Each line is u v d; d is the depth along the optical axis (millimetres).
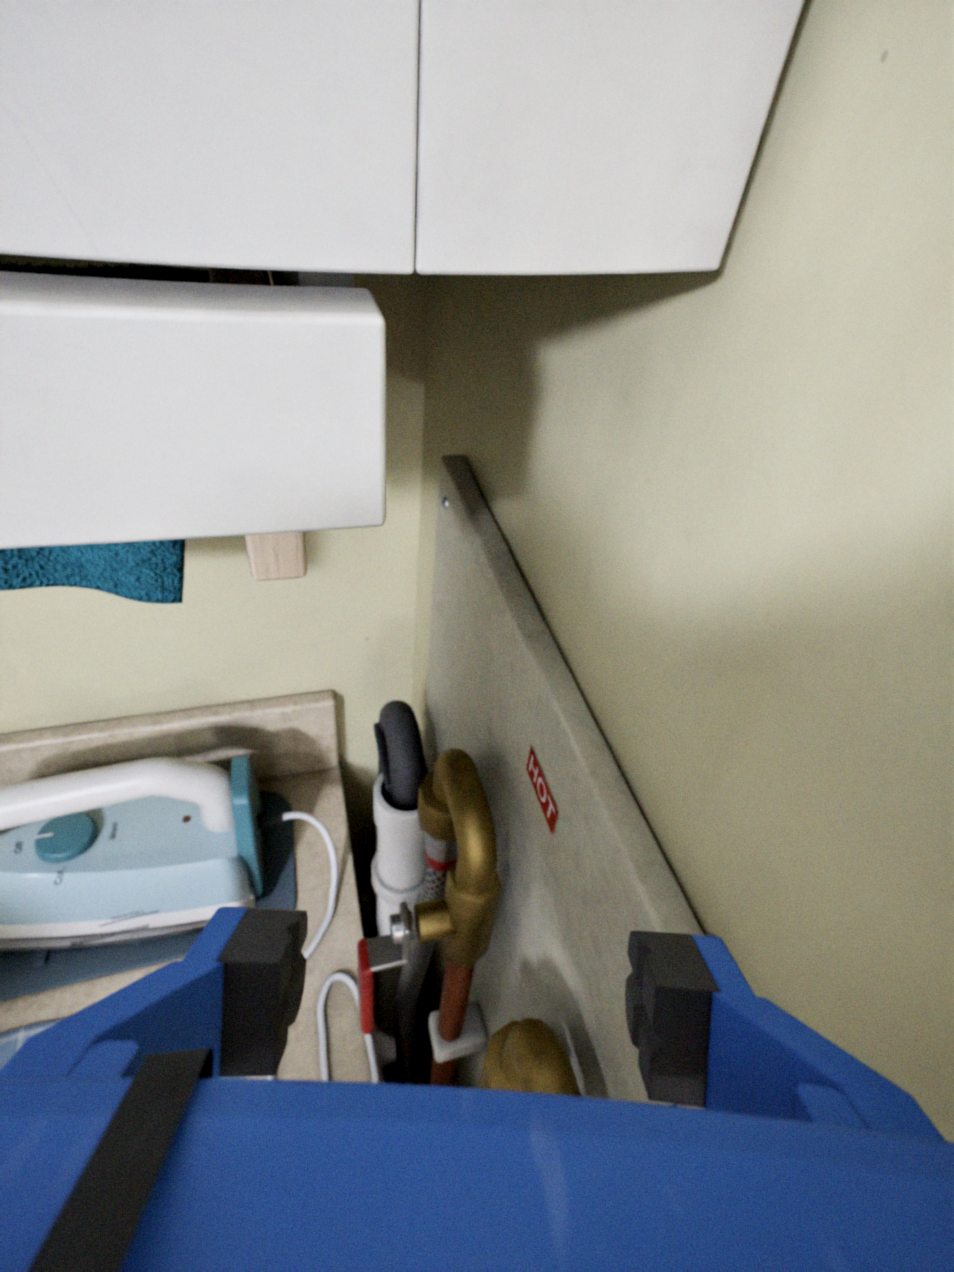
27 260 412
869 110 139
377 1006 741
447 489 413
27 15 118
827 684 160
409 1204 66
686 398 199
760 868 191
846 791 159
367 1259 62
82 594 552
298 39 126
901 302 135
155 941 598
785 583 169
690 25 139
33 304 138
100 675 607
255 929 120
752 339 172
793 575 166
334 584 603
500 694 352
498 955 416
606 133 146
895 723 144
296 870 653
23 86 123
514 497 346
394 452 536
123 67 124
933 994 146
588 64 138
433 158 141
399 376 499
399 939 360
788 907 182
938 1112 150
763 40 144
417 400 514
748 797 192
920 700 138
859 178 142
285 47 126
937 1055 147
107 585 392
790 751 174
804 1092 92
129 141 129
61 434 153
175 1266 61
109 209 134
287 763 711
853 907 162
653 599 227
